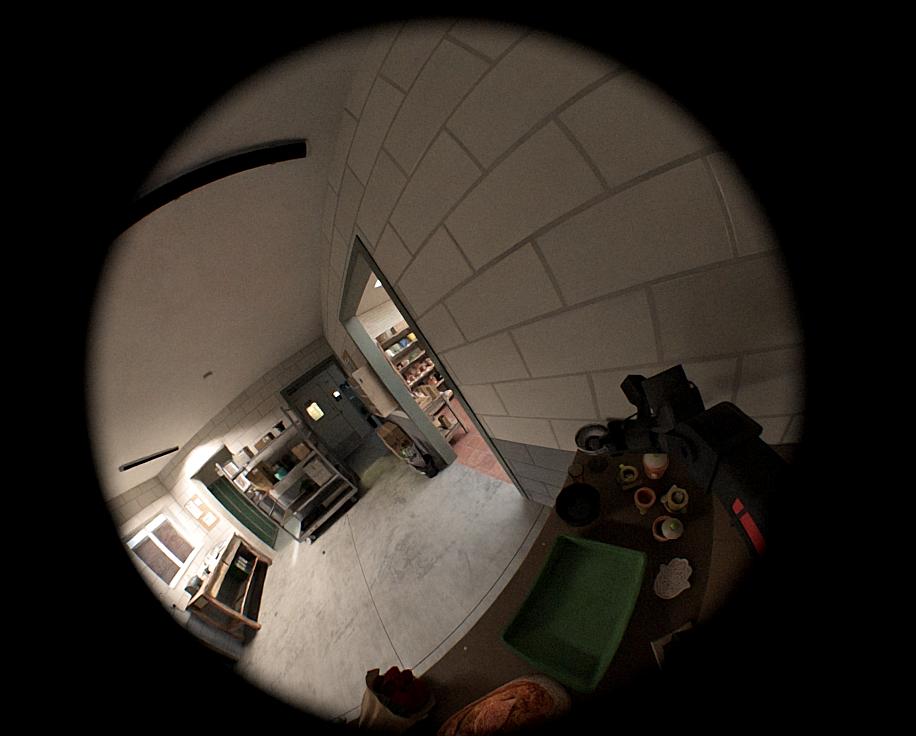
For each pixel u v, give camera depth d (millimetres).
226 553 1153
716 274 130
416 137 311
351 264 942
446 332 793
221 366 1237
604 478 435
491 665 154
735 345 143
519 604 273
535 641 174
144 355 358
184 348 667
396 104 241
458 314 684
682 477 261
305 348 2821
